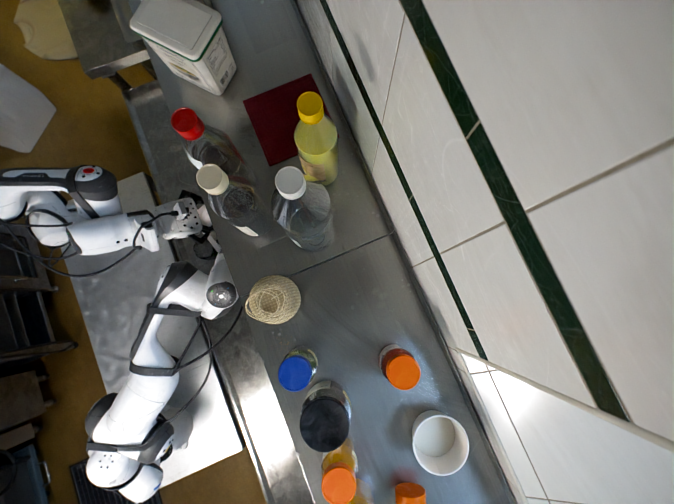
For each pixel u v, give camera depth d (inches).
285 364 23.17
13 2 106.15
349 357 28.07
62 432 90.31
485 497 26.68
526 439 22.18
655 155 6.04
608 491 19.69
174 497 88.11
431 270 22.50
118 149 100.12
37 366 92.47
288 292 24.63
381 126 20.61
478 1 8.68
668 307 6.99
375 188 28.31
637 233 6.96
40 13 105.01
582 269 8.87
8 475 79.71
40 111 98.51
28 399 82.09
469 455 27.07
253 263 29.11
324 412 22.87
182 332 60.82
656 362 7.84
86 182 33.85
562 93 7.34
